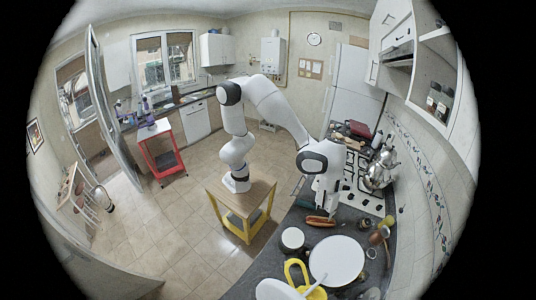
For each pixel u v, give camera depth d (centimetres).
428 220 14.0
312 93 232.3
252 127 322.8
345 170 72.8
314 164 40.4
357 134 104.9
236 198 84.7
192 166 208.8
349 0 86.6
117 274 26.2
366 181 60.4
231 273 87.1
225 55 262.6
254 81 43.2
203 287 71.1
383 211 47.0
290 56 220.0
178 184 175.6
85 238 48.2
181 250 100.0
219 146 257.0
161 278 64.6
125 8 63.0
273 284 17.5
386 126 91.5
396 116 71.8
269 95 42.0
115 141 125.7
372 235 37.3
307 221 50.1
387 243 31.8
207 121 263.9
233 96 46.6
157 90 202.8
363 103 118.0
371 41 69.8
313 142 49.6
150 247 92.9
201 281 76.1
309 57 200.9
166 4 111.3
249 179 90.9
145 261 76.8
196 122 242.1
